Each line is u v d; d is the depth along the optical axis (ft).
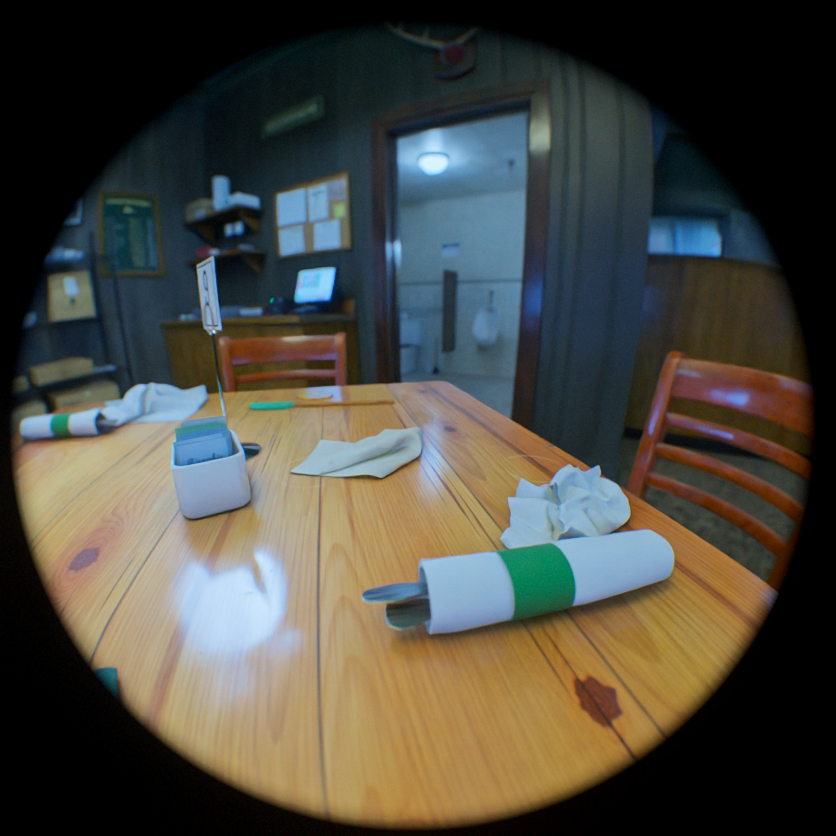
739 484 1.920
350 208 7.179
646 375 7.916
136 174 7.461
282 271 8.617
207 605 0.668
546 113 4.990
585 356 5.873
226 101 8.026
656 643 0.568
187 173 8.666
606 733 0.428
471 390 13.857
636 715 0.446
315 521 0.971
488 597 0.593
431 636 0.617
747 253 6.514
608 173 4.909
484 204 14.771
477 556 0.658
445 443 1.537
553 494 1.030
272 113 7.465
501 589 0.602
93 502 1.023
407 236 16.892
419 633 0.623
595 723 0.446
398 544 0.875
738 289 6.484
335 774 0.393
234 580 0.743
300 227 7.946
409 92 5.925
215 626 0.620
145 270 8.299
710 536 4.637
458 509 1.028
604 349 5.697
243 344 3.821
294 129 7.321
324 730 0.452
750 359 6.718
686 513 5.258
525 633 0.617
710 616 0.606
